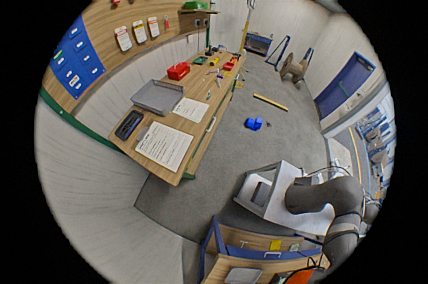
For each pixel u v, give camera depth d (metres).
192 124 0.575
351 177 0.191
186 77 0.798
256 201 0.936
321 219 0.406
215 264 0.260
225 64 0.919
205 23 0.827
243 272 0.230
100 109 0.413
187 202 1.092
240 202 0.899
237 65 0.983
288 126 1.777
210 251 0.678
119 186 0.712
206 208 1.076
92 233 0.214
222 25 1.315
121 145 0.473
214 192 1.178
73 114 0.244
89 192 0.383
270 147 1.530
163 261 0.398
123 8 0.174
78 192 0.285
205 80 0.788
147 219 0.878
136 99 0.623
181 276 0.308
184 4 0.474
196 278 0.326
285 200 0.496
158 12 0.372
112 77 0.409
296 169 0.604
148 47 0.509
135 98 0.611
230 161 1.385
